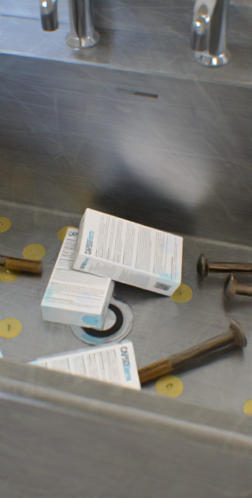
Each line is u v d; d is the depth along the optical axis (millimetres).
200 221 1122
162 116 1007
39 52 1000
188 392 965
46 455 722
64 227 1170
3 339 1030
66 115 1052
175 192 1096
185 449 621
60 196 1168
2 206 1207
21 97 1052
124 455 675
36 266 1095
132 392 643
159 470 677
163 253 1068
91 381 652
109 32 1028
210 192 1077
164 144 1039
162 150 1048
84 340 1023
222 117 981
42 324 1045
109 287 1051
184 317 1047
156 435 618
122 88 993
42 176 1149
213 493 681
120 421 624
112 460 689
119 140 1057
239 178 1044
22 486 797
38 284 1094
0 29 1041
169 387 970
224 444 607
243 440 609
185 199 1100
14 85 1040
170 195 1102
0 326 1044
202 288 1081
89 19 980
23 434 702
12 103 1064
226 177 1049
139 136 1042
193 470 658
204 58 964
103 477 722
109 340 1022
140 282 1053
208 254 1125
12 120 1086
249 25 971
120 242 1052
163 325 1038
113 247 1042
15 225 1177
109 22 1026
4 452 745
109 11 1014
